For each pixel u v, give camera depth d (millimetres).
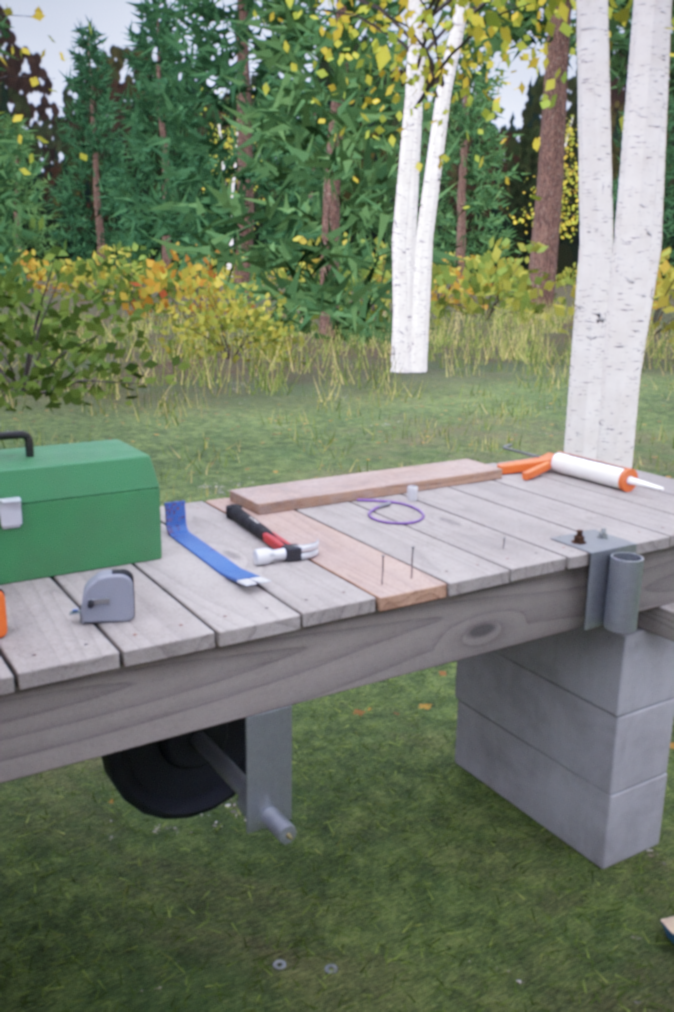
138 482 1566
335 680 1486
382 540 1752
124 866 2047
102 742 1289
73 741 1265
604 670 1973
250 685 1400
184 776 1738
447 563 1627
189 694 1346
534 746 2201
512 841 2161
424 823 2224
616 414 5390
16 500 1439
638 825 2095
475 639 1634
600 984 1738
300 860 2079
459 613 1598
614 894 1986
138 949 1804
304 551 1622
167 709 1332
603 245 5149
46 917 1886
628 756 2012
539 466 2279
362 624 1489
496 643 1665
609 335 5298
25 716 1219
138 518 1579
